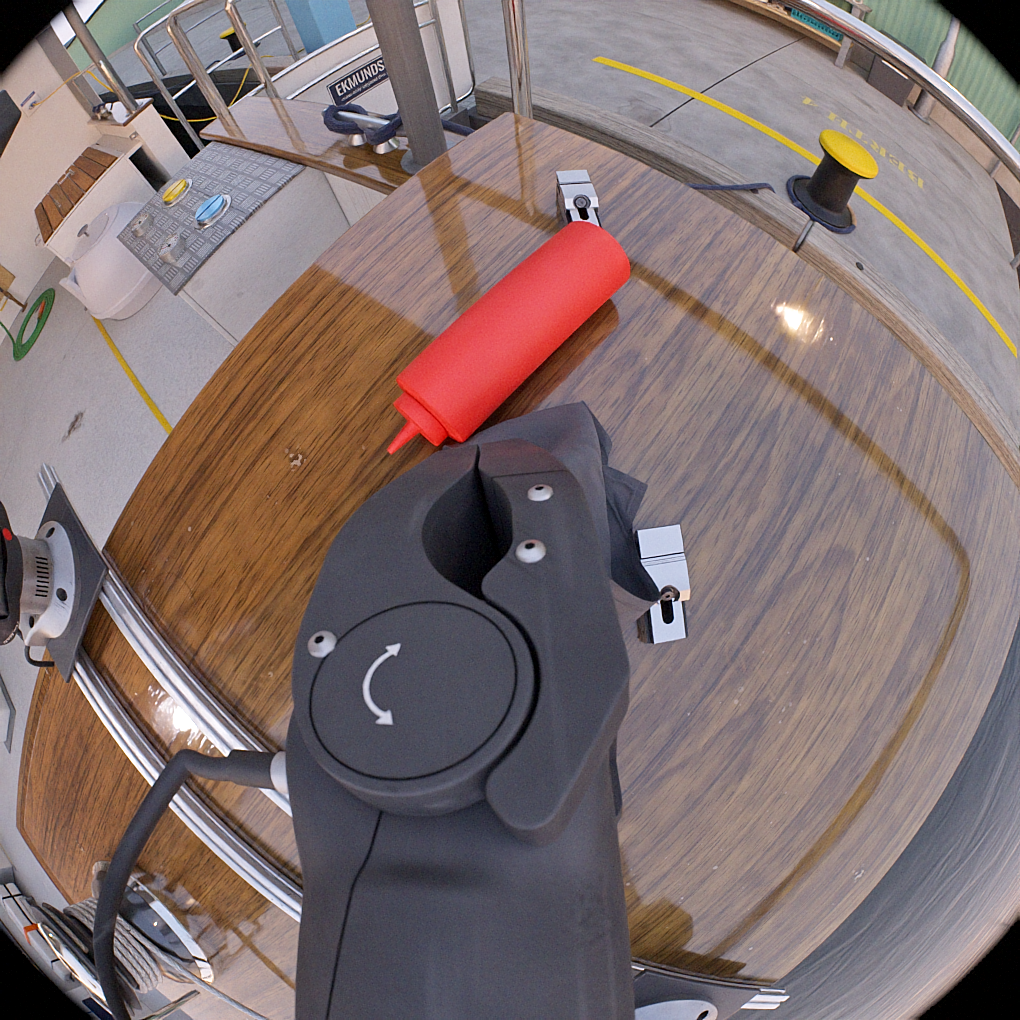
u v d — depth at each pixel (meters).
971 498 0.266
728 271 0.321
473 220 0.347
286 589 0.296
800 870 0.223
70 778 0.272
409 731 0.069
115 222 1.088
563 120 1.278
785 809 0.238
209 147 0.761
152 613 0.300
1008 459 0.917
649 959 0.217
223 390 0.333
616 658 0.074
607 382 0.308
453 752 0.065
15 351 1.533
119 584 0.301
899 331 1.048
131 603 0.295
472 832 0.064
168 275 0.659
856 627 0.260
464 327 0.263
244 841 0.258
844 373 0.297
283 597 0.295
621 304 0.320
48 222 1.102
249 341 0.341
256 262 0.771
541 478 0.123
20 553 0.229
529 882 0.057
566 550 0.097
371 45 0.942
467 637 0.083
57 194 1.181
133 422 1.296
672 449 0.296
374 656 0.083
